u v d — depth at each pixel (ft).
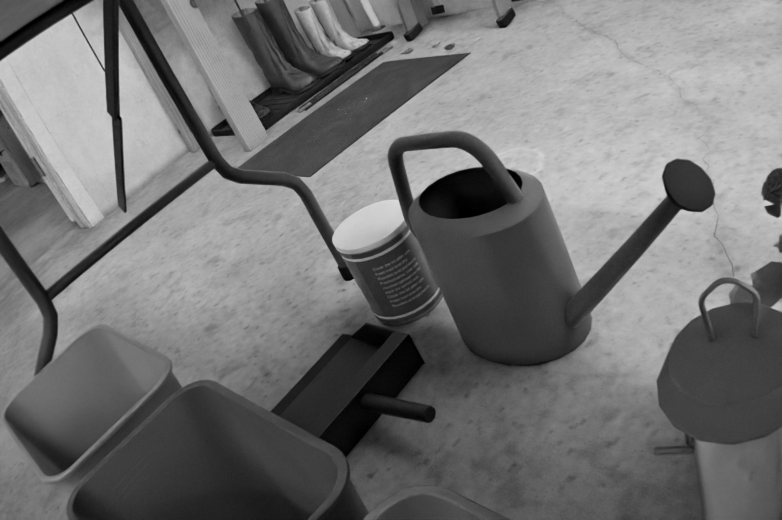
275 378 3.811
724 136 3.830
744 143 3.677
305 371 3.747
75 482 2.109
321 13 9.101
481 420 2.907
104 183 8.022
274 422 1.863
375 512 1.454
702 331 1.176
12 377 5.424
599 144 4.400
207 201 6.773
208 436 2.255
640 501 2.225
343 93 7.788
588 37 6.118
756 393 1.027
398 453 2.954
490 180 3.177
